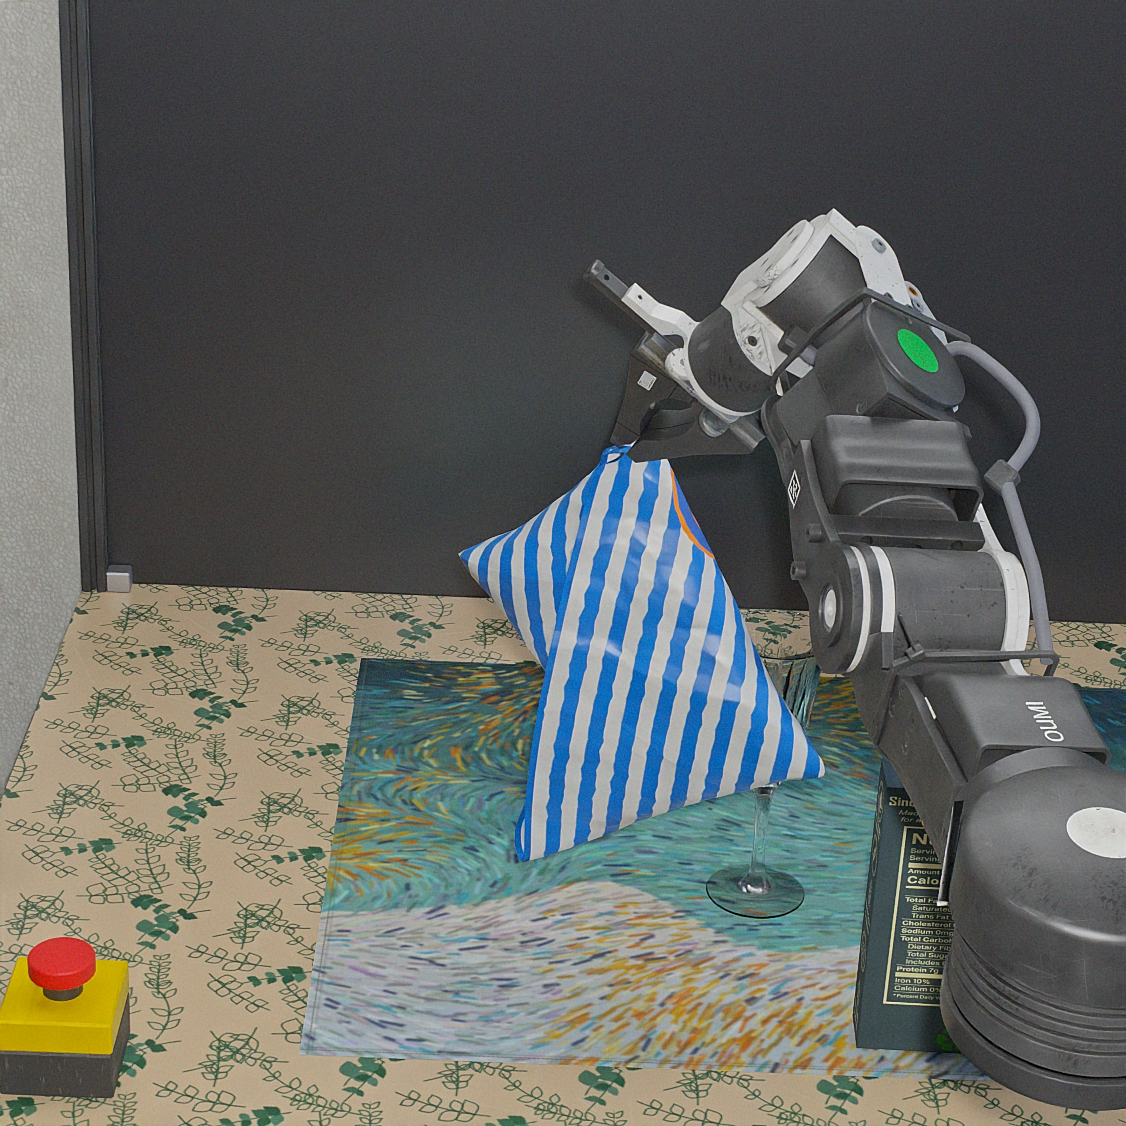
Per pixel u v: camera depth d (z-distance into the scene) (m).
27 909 1.712
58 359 2.118
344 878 1.762
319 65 1.968
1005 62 1.965
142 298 2.050
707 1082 1.575
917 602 1.117
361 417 2.093
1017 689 1.037
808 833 1.843
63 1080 1.527
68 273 2.086
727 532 2.137
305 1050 1.585
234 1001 1.629
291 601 2.142
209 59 1.966
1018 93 1.976
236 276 2.041
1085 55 1.963
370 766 1.901
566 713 1.506
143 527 2.136
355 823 1.827
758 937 1.719
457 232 2.025
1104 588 2.158
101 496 2.103
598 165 2.001
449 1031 1.609
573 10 1.949
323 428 2.097
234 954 1.676
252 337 2.064
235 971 1.658
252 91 1.977
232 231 2.025
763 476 2.115
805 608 2.167
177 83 1.974
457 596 2.216
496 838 1.818
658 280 2.042
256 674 2.023
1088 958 0.905
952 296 2.047
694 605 1.474
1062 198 2.012
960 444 1.185
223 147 1.996
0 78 2.016
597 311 2.053
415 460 2.110
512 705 1.995
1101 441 2.101
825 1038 1.620
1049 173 2.003
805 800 1.884
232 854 1.785
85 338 2.048
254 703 1.981
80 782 1.863
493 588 1.560
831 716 2.002
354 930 1.705
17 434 2.146
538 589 1.540
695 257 2.033
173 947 1.680
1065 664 2.101
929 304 2.050
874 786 1.907
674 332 1.362
